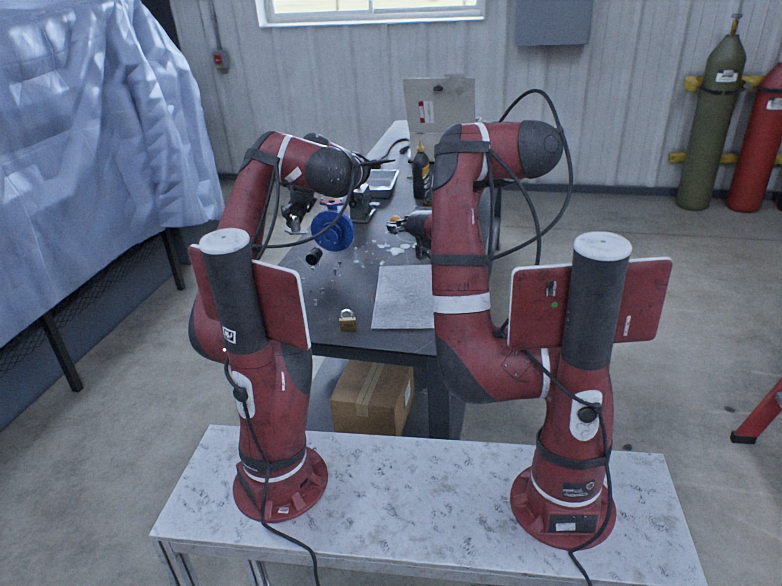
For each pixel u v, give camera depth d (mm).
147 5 4627
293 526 1172
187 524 1191
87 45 2706
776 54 3884
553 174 4706
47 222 2574
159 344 3246
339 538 1142
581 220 4275
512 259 3834
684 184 4257
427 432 2213
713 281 3457
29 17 2460
